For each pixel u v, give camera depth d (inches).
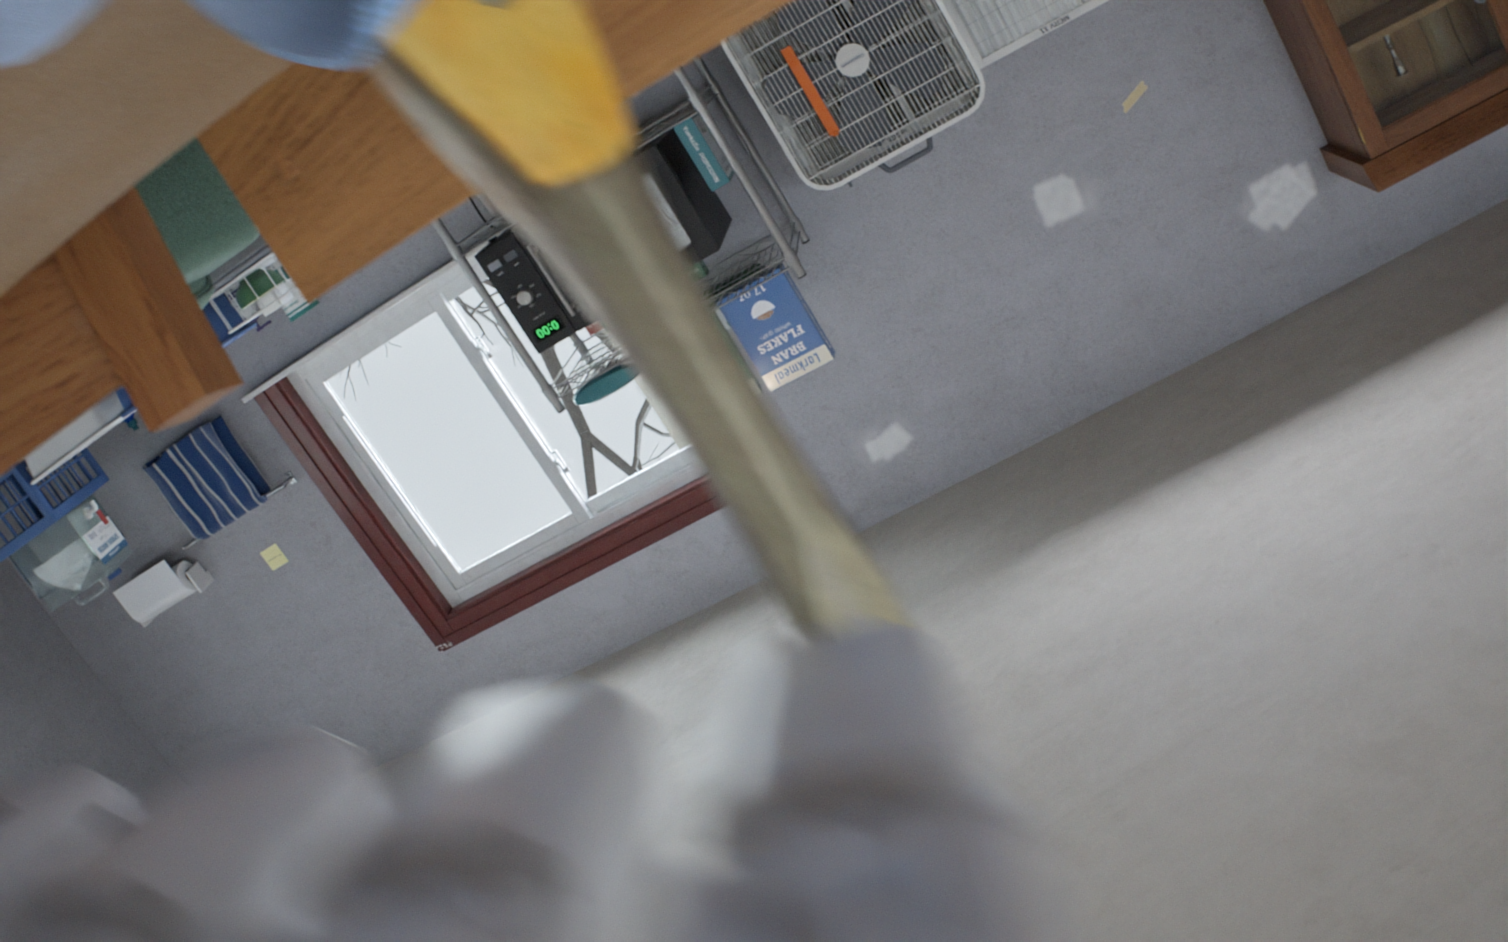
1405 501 96.76
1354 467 105.35
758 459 6.23
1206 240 137.00
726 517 154.14
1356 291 134.33
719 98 130.86
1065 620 111.18
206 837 2.54
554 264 6.02
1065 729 97.40
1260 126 131.60
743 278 131.90
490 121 5.49
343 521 157.26
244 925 2.46
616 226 5.77
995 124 133.98
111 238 19.14
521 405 155.23
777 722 2.49
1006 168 135.73
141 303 19.30
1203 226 136.42
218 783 2.92
